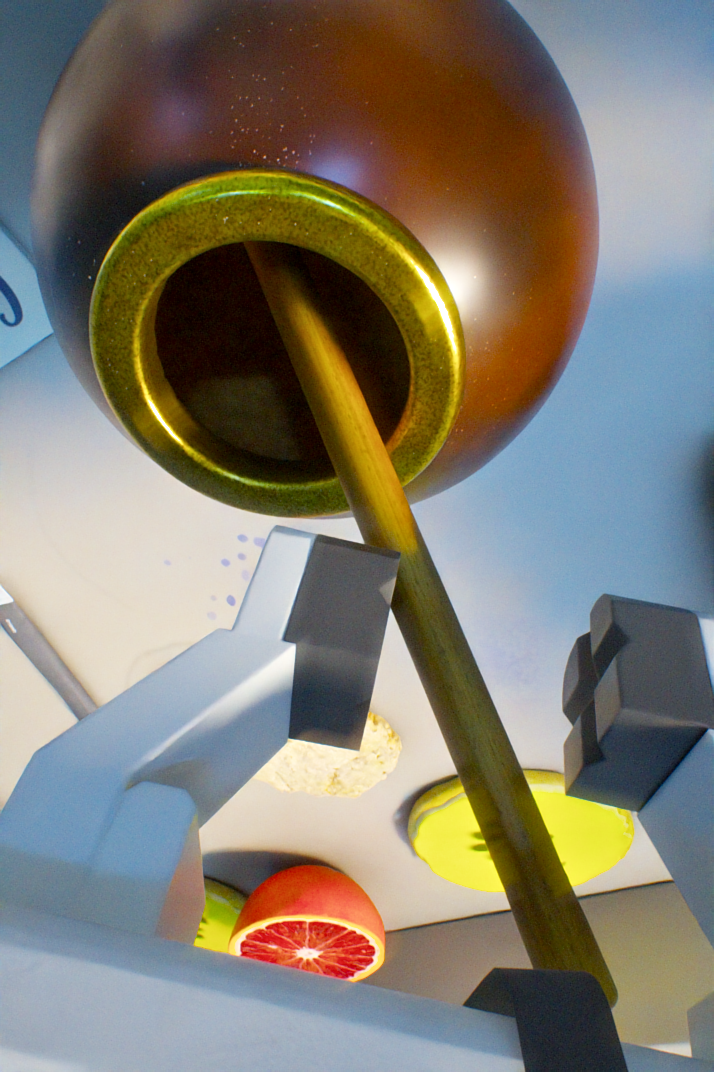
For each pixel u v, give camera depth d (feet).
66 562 0.808
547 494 0.688
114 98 0.290
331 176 0.275
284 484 0.354
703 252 0.531
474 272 0.300
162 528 0.761
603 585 0.759
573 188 0.324
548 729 0.932
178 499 0.733
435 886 1.263
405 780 1.043
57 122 0.314
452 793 1.009
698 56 0.454
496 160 0.292
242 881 1.321
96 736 0.195
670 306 0.560
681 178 0.500
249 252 0.377
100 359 0.315
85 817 0.179
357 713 0.253
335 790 1.009
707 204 0.510
